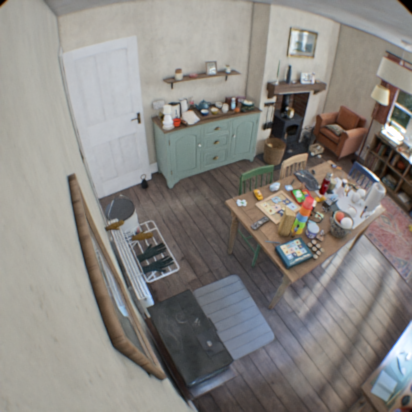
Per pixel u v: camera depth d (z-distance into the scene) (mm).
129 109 2676
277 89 3053
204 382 1227
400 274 2427
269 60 2835
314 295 2353
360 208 2169
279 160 3757
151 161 3517
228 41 2746
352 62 3431
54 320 147
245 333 2097
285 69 3051
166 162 3120
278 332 2103
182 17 2266
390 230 2933
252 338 2060
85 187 1184
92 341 218
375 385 1048
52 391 87
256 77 3120
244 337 2069
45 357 103
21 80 230
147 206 3177
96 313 307
